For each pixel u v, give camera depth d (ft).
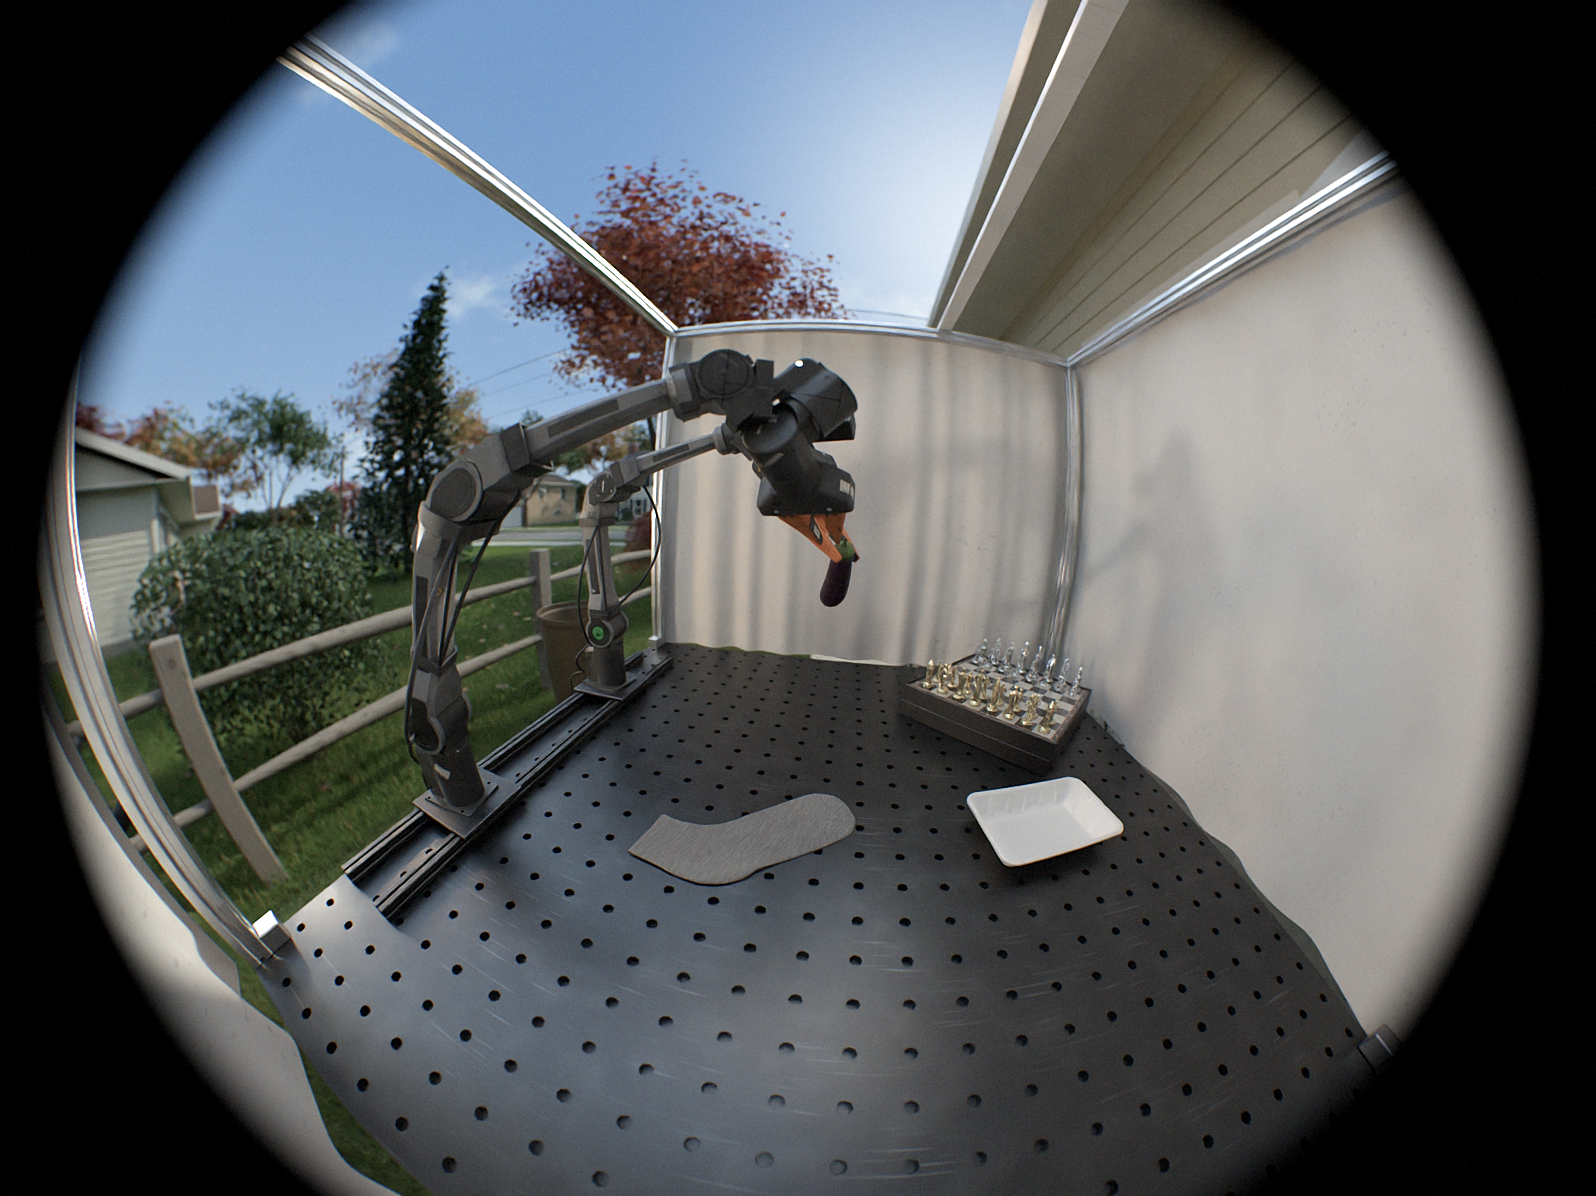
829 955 0.930
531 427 0.968
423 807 1.084
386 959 0.452
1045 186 2.119
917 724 2.501
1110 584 2.486
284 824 1.958
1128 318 1.578
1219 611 1.307
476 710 6.625
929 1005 0.710
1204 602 1.421
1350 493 0.417
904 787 1.847
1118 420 2.191
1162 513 1.806
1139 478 2.067
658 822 1.485
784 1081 0.498
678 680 2.999
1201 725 1.351
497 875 0.995
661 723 2.347
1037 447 2.974
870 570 3.484
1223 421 1.119
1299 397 0.561
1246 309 0.673
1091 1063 0.358
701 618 3.784
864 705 2.768
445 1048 0.311
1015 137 1.633
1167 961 0.558
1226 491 1.201
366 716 3.361
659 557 3.549
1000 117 1.492
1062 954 0.771
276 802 2.051
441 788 1.140
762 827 1.528
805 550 3.531
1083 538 2.898
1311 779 0.530
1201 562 1.438
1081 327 3.495
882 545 3.444
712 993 0.765
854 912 1.109
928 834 1.499
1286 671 0.794
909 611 3.470
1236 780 0.967
